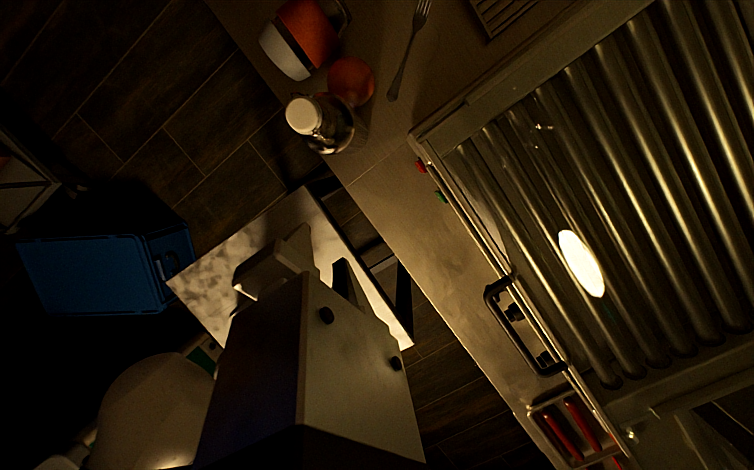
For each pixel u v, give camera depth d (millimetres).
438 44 485
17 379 2059
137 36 1365
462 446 1973
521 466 1990
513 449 1952
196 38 1350
